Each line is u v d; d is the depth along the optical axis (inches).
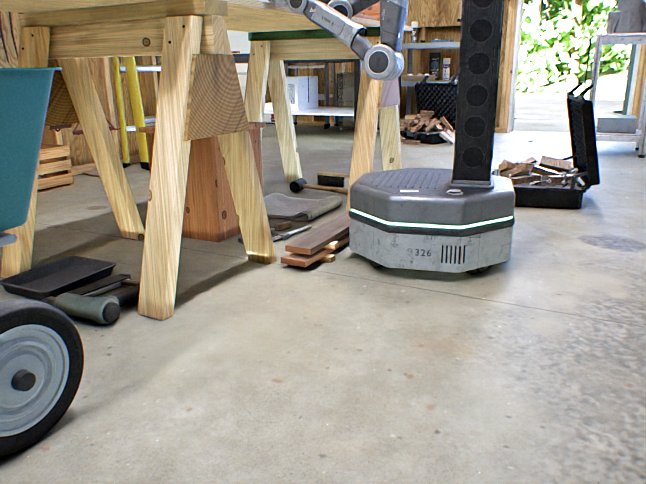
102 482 33.57
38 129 38.09
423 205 61.87
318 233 72.94
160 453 36.05
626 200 101.41
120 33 60.25
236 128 60.25
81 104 71.98
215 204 78.06
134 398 42.13
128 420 39.49
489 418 39.21
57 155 115.60
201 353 48.68
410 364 46.45
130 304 59.06
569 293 60.47
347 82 216.29
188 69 53.55
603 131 151.14
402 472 34.09
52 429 38.60
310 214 89.75
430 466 34.57
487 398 41.57
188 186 79.47
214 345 50.06
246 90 105.02
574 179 93.91
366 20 87.34
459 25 203.44
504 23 200.02
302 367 46.20
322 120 243.68
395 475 33.85
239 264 70.73
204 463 35.08
